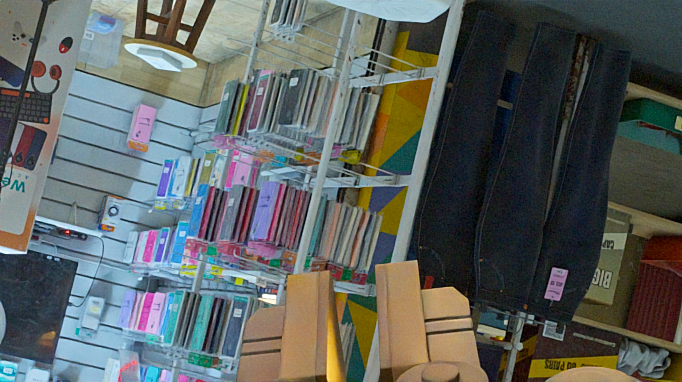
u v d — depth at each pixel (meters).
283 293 4.709
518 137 4.655
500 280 4.628
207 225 4.459
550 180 4.821
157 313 5.902
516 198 4.629
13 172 4.744
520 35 5.128
